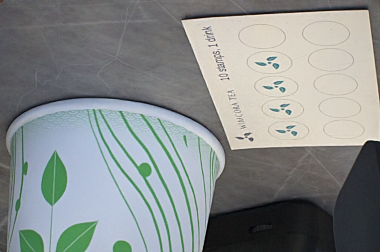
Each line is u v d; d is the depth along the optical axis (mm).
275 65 352
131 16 334
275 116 382
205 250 456
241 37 338
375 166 176
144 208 371
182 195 382
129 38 345
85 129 378
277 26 331
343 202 189
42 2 331
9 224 390
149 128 380
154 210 373
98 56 357
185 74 363
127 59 357
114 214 367
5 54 360
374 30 331
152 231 370
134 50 352
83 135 377
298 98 370
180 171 383
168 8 329
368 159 179
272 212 444
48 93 381
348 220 185
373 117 377
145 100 380
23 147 391
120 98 381
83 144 376
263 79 360
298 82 360
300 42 338
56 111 384
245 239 445
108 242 364
